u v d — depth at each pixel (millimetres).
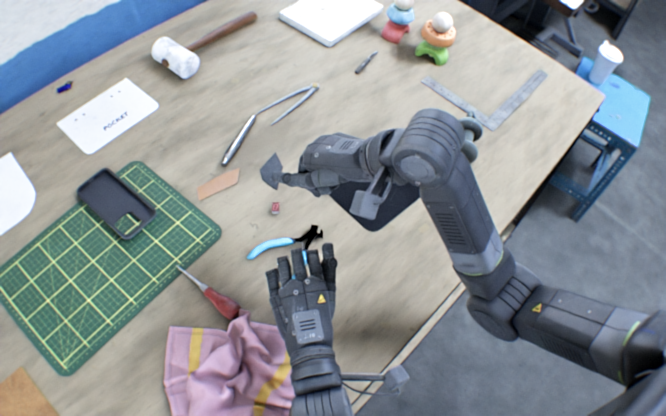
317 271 696
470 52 1257
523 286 716
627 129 1698
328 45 1194
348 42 1217
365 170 641
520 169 1048
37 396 674
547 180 1539
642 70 2783
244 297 818
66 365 710
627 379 526
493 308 708
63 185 894
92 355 726
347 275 863
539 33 2689
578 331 596
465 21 1337
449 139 571
